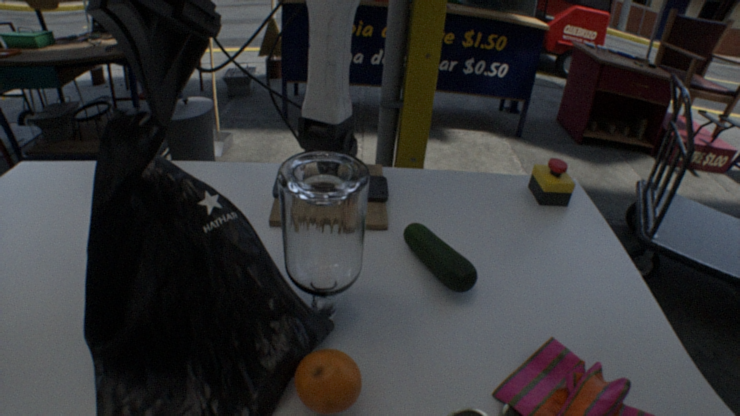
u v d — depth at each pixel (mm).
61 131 2063
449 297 559
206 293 457
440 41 1466
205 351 433
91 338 403
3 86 1666
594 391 380
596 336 504
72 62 1616
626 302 557
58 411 349
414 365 466
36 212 625
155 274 465
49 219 613
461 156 2625
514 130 3056
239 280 452
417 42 1470
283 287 470
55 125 2021
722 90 2696
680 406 403
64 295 482
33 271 508
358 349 481
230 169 789
